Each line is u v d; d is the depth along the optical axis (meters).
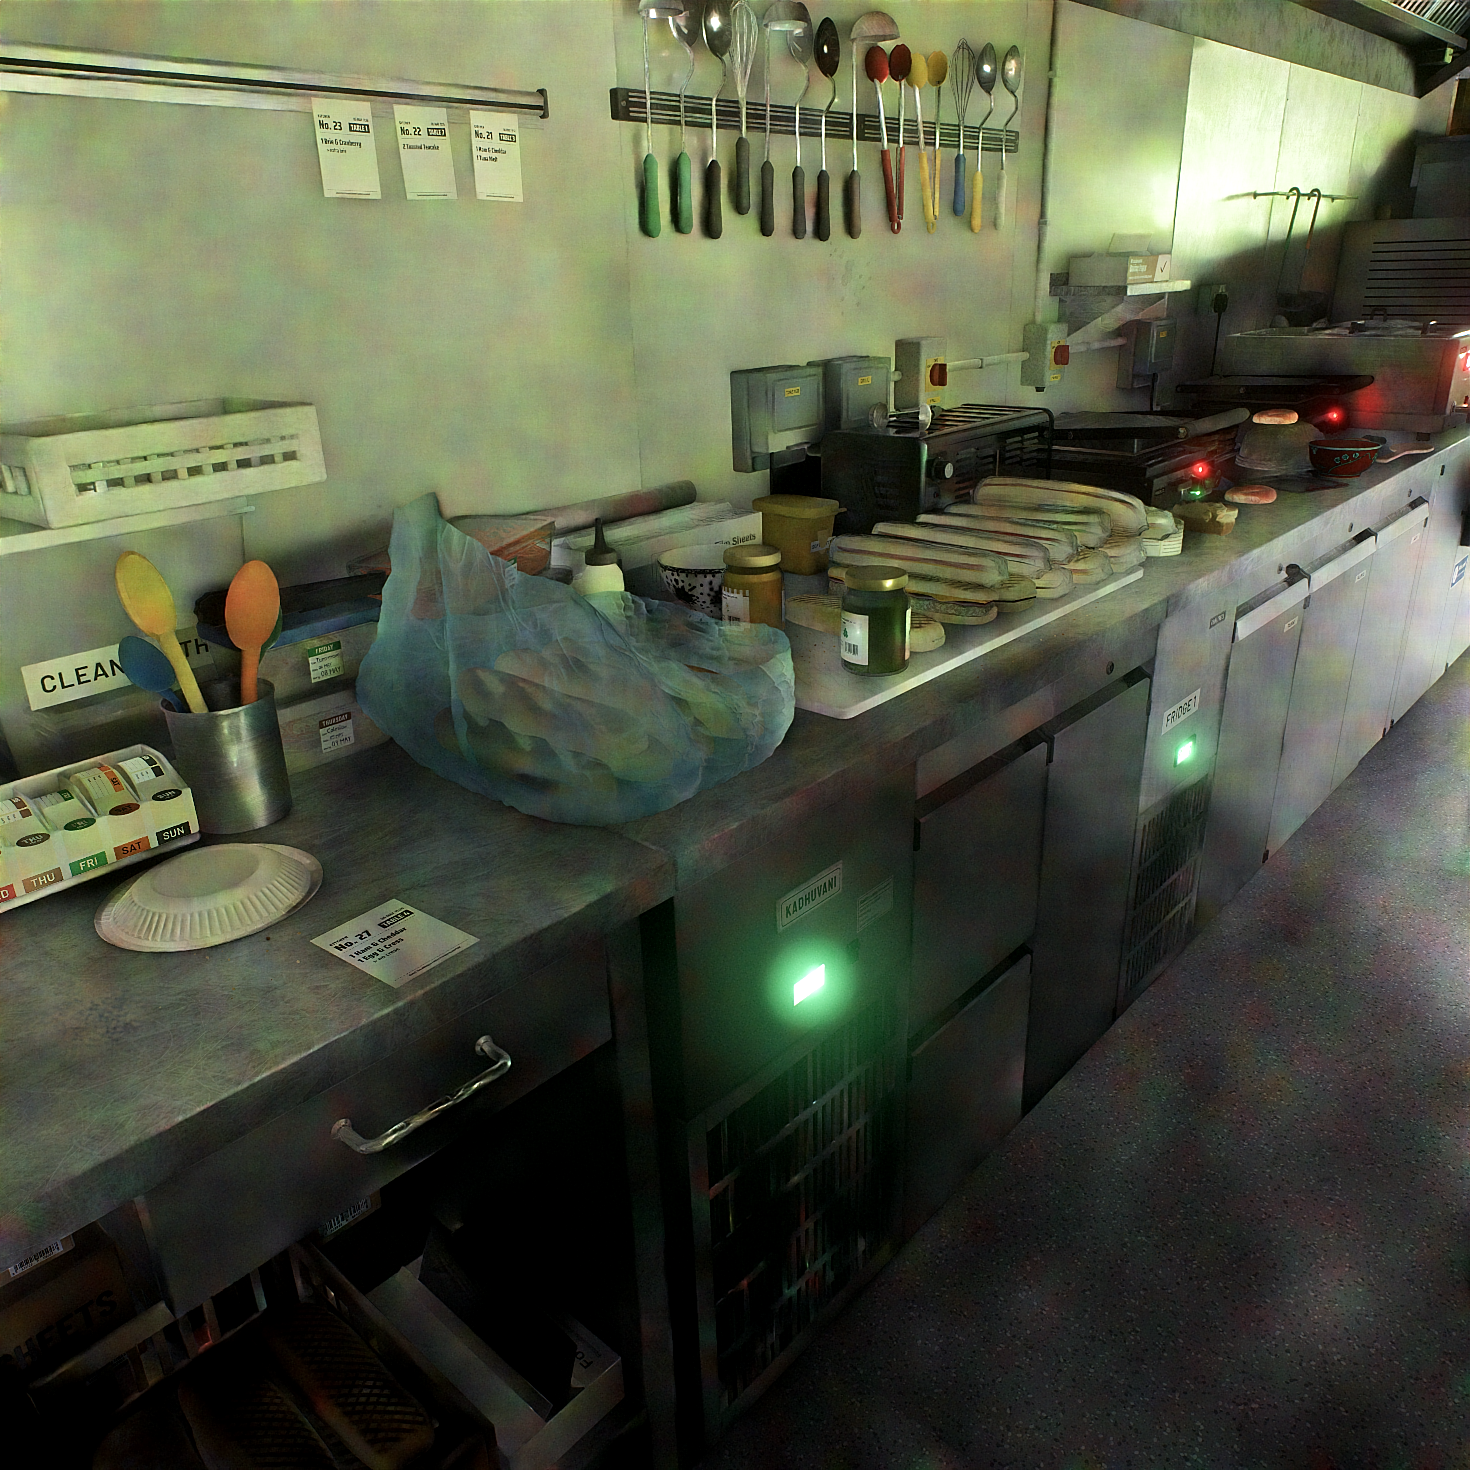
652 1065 1.158
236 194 1.353
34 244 1.215
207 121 1.311
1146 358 3.077
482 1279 1.297
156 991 0.854
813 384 2.067
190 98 1.288
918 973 1.444
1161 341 3.096
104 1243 1.267
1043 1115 1.999
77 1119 0.725
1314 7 3.504
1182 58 3.005
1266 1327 1.594
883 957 1.368
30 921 0.954
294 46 1.362
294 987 0.853
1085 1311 1.627
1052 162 2.615
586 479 1.846
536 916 0.936
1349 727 2.853
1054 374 2.754
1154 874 2.122
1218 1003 2.279
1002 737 1.464
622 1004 1.063
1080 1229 1.764
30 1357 1.226
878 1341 1.592
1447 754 3.345
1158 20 2.858
